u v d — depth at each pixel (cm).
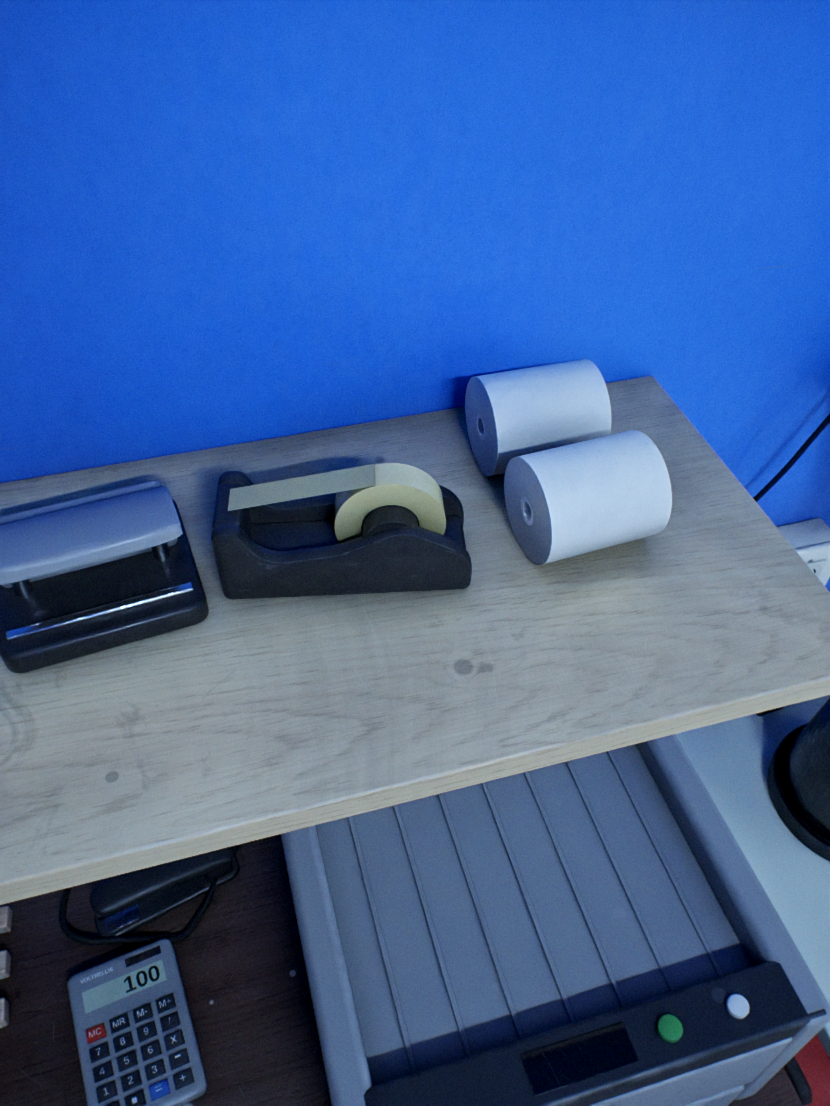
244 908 92.1
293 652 51.1
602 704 48.7
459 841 77.8
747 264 66.2
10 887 41.8
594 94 54.1
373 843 77.7
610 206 59.7
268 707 48.4
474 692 49.2
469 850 77.3
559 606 53.7
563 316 64.9
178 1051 81.4
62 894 89.7
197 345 58.4
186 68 47.1
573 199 58.6
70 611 51.0
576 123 55.1
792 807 99.1
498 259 60.2
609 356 68.7
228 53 47.2
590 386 58.9
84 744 46.7
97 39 45.1
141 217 51.8
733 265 65.9
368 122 51.6
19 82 45.5
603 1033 64.3
